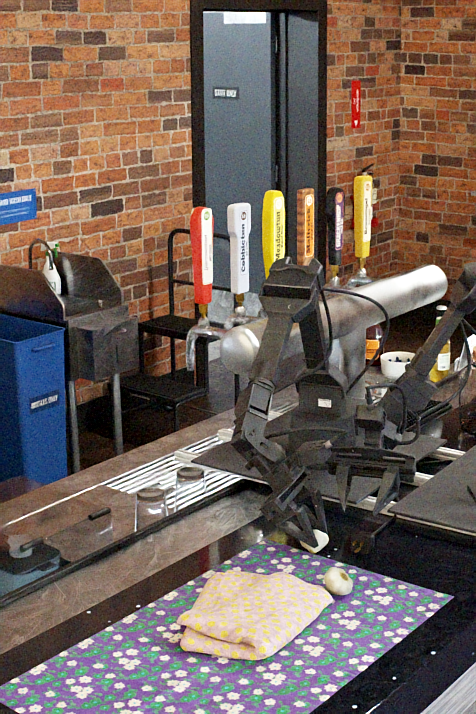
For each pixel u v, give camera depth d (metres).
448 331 1.948
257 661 1.556
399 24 7.395
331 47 6.799
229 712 1.431
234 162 7.199
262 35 6.837
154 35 5.544
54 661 1.545
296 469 1.879
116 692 1.472
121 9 5.331
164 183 5.774
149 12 5.489
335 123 6.953
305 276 2.028
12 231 4.998
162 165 5.742
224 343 2.360
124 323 4.781
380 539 1.945
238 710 1.436
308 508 1.933
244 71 6.994
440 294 2.960
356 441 2.314
